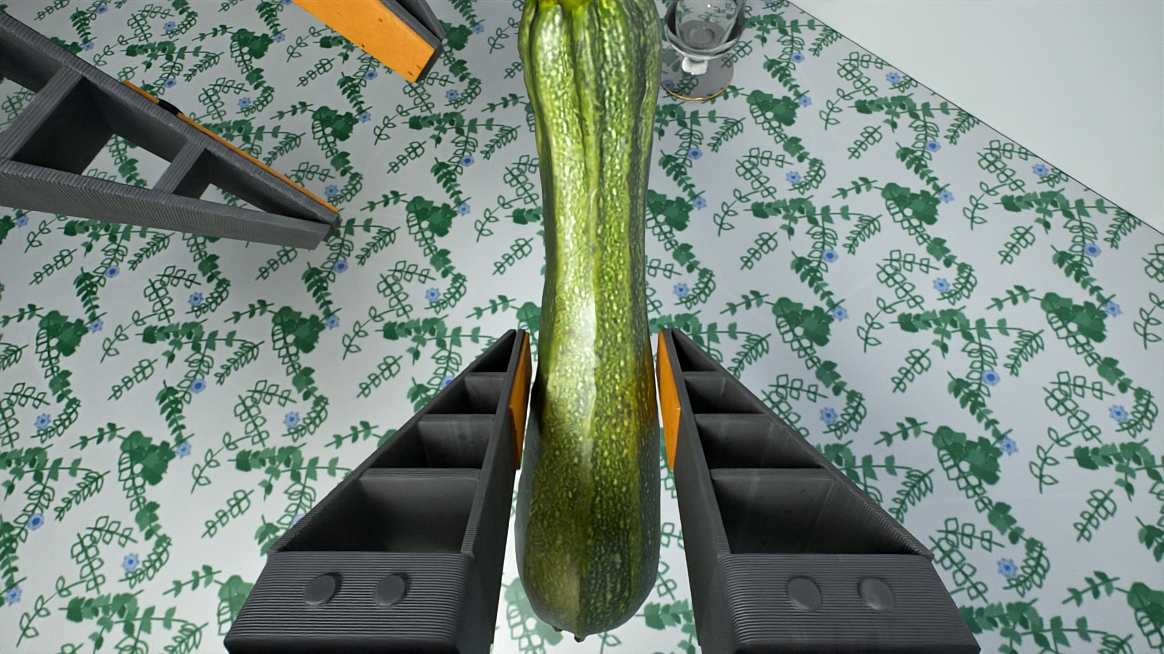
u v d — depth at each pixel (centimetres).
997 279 42.5
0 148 6.6
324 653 6.9
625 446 12.1
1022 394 39.6
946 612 6.8
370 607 7.0
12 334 45.6
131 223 8.7
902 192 45.4
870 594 6.9
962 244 43.6
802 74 49.9
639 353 12.4
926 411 39.5
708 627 8.2
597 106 11.0
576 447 12.0
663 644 35.6
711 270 44.0
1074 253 42.9
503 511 10.2
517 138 49.3
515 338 13.2
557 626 12.8
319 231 8.8
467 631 7.3
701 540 8.7
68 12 57.6
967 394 39.8
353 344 43.6
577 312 12.1
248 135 51.0
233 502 40.1
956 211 44.6
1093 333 40.7
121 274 46.9
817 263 43.7
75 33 56.5
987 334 41.1
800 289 43.1
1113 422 38.6
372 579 7.3
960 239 43.8
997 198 44.8
